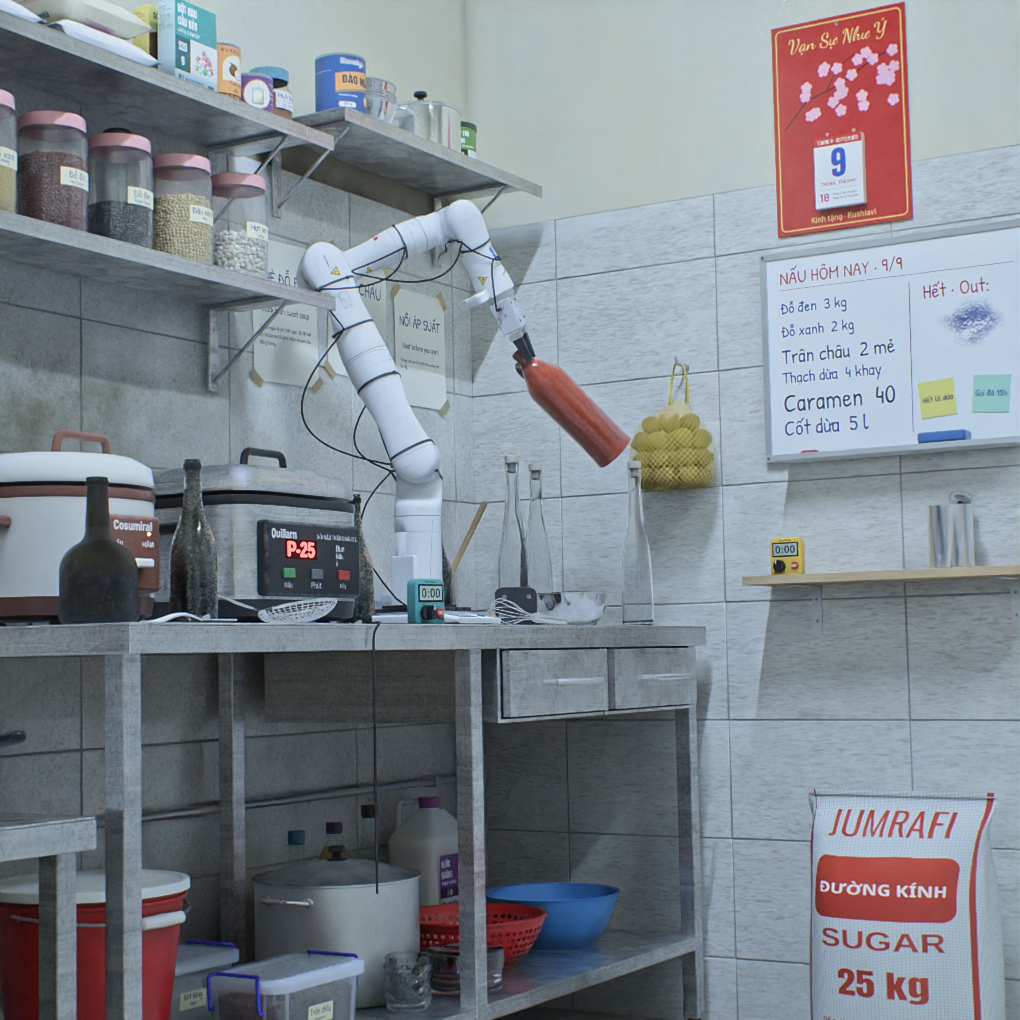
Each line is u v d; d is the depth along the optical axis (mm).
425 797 3859
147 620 2803
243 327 3619
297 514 3050
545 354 4231
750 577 3756
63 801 3131
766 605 3906
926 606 3722
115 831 2415
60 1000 2320
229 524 2956
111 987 2402
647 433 3959
